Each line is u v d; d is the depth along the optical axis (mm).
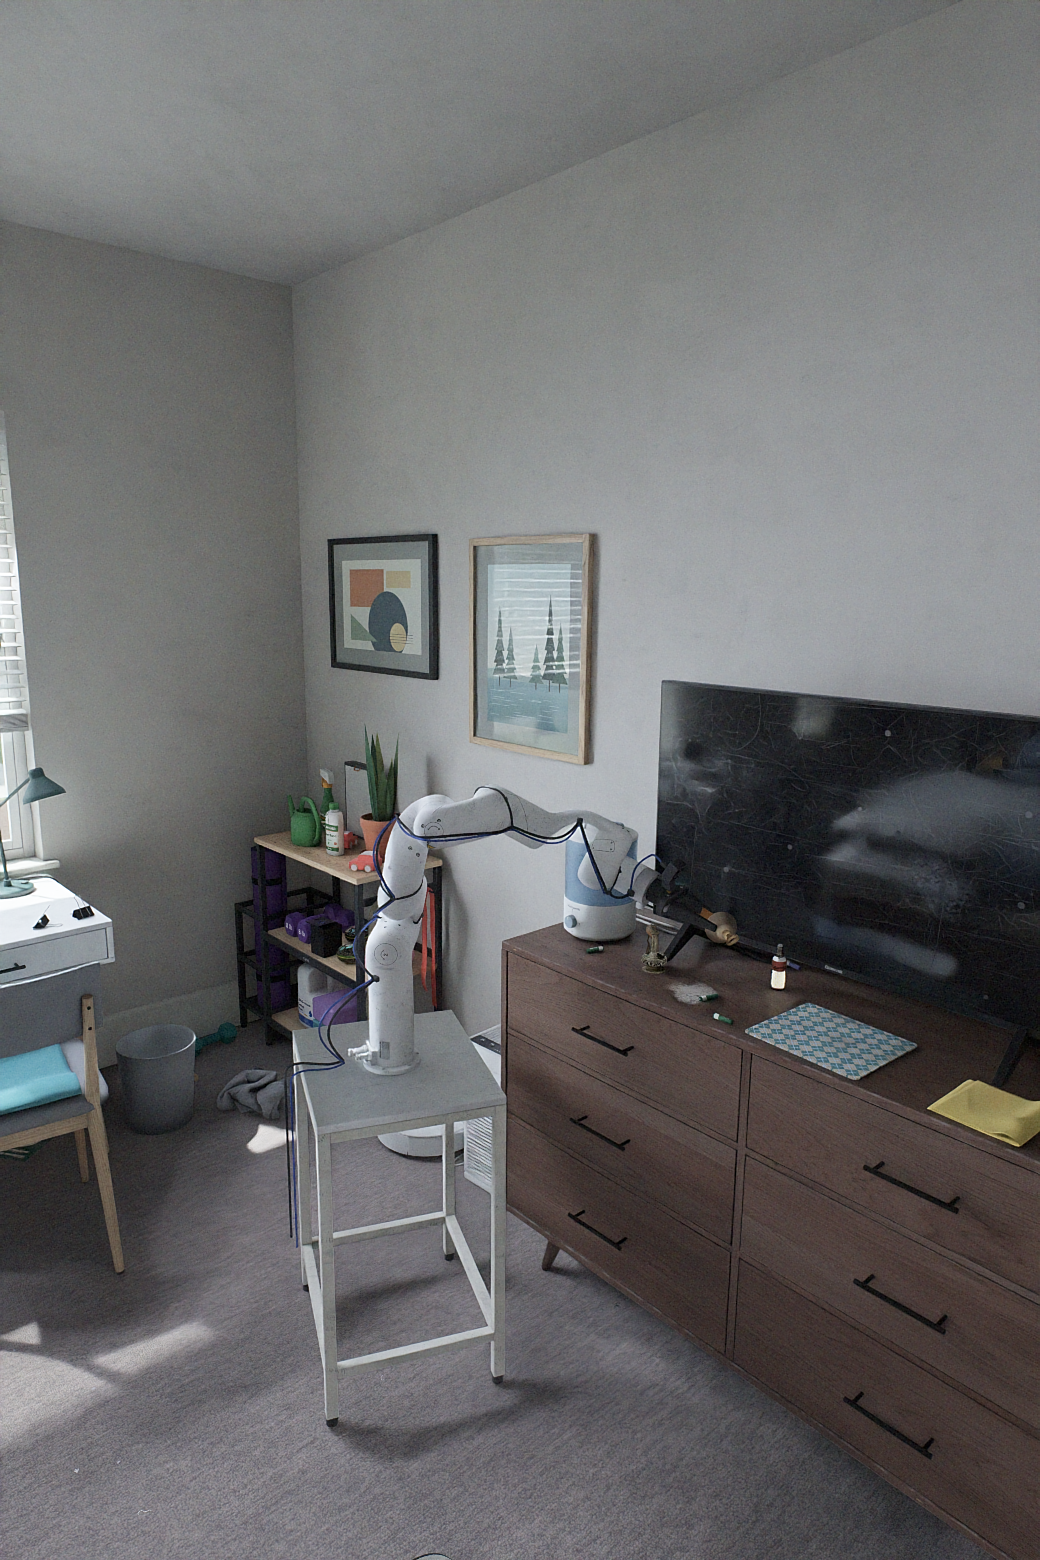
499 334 2769
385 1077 2068
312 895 3924
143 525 3310
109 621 3282
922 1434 1670
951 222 1836
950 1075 1720
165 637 3417
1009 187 1755
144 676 3389
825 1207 1759
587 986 2151
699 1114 1955
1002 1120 1551
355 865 3105
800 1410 1857
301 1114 2302
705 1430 2011
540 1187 2361
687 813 2240
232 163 2494
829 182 2001
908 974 1885
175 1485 1879
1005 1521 1577
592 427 2555
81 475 3155
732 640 2314
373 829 3180
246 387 3477
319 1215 1916
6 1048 2235
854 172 1960
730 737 2125
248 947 3819
